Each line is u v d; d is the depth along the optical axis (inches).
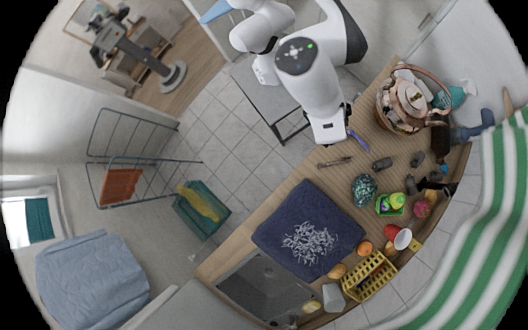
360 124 19.29
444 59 9.38
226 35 44.23
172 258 38.49
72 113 15.74
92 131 24.95
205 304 19.62
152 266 30.28
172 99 64.70
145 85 69.38
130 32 35.63
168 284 29.71
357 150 19.42
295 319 18.86
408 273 13.86
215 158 60.48
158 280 28.24
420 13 10.40
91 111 22.26
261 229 19.51
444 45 7.52
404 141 18.12
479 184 8.87
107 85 49.49
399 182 18.33
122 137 39.95
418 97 10.77
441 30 6.00
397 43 23.80
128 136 42.43
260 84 28.41
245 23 13.09
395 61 17.73
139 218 38.87
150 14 39.94
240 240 21.97
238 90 59.04
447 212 13.80
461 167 14.11
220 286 23.31
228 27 41.29
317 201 18.13
